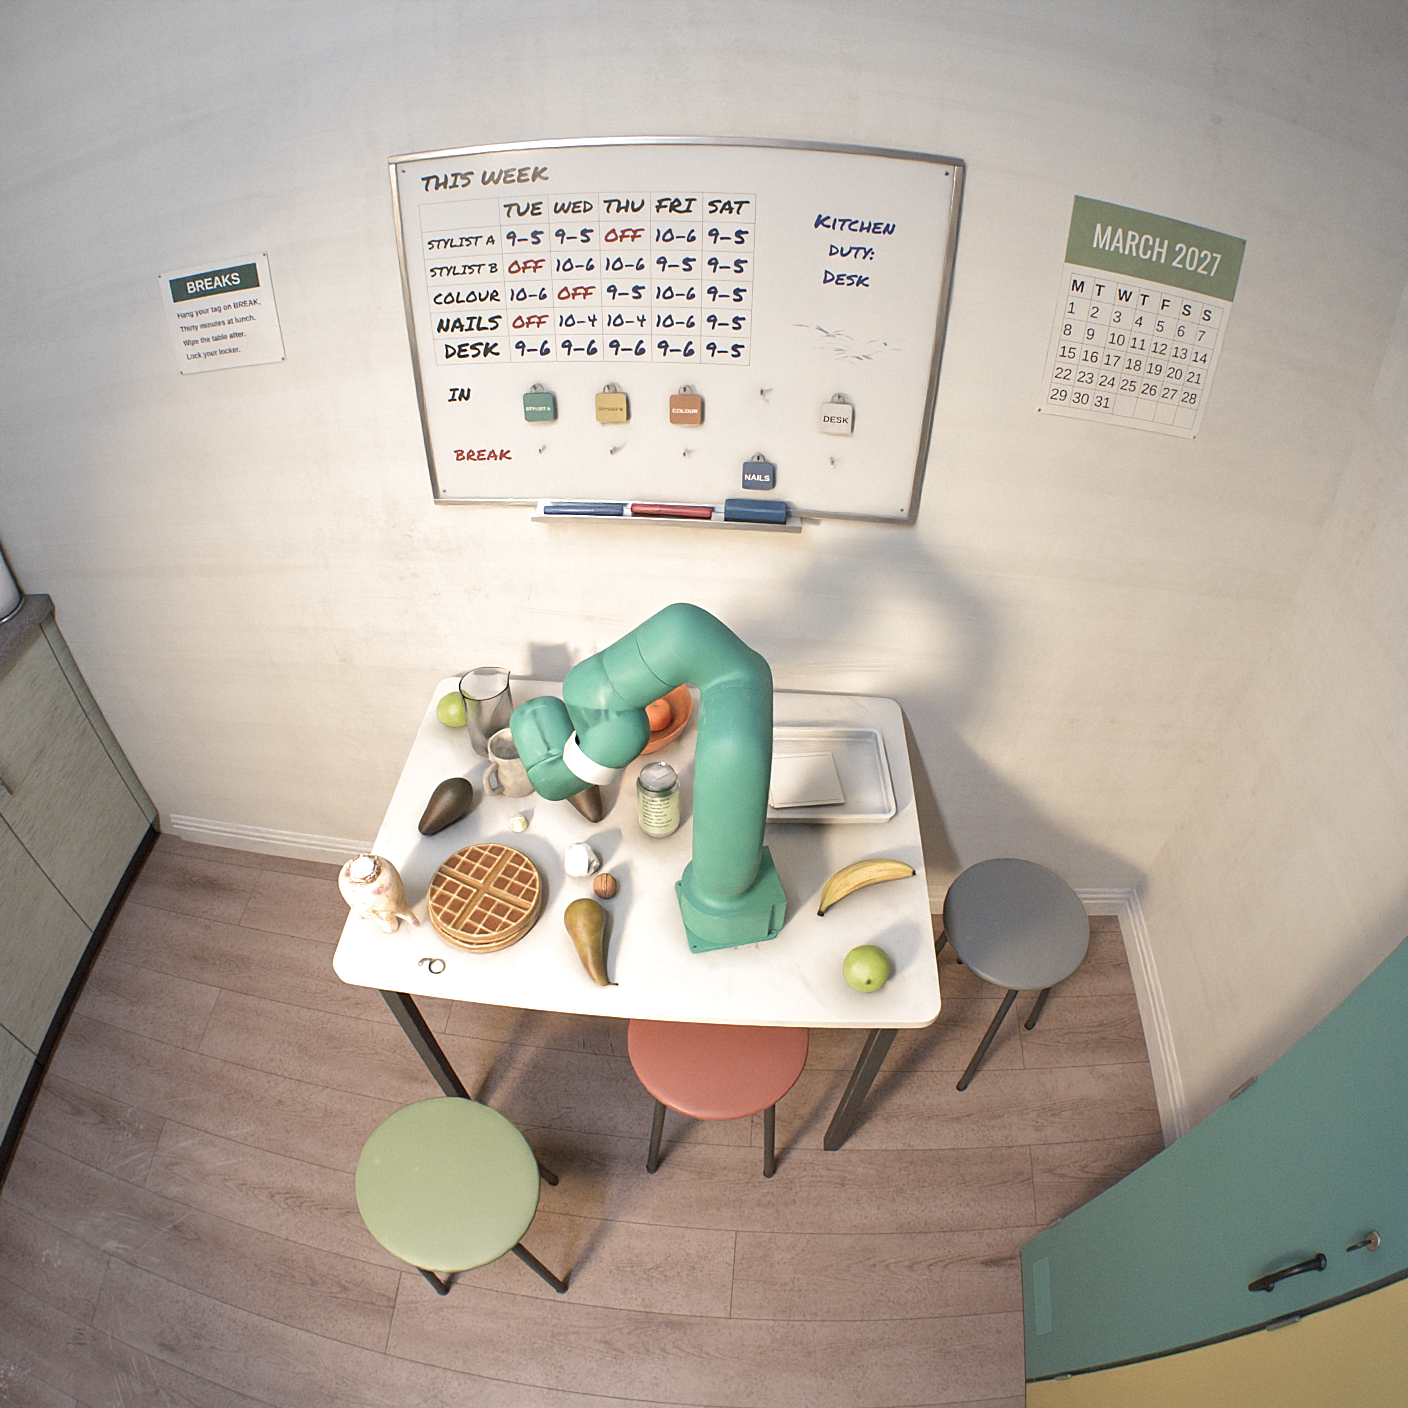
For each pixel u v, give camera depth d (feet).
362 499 4.603
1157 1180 3.054
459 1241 3.572
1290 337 3.383
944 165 3.117
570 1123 5.506
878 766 4.796
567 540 4.729
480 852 4.162
